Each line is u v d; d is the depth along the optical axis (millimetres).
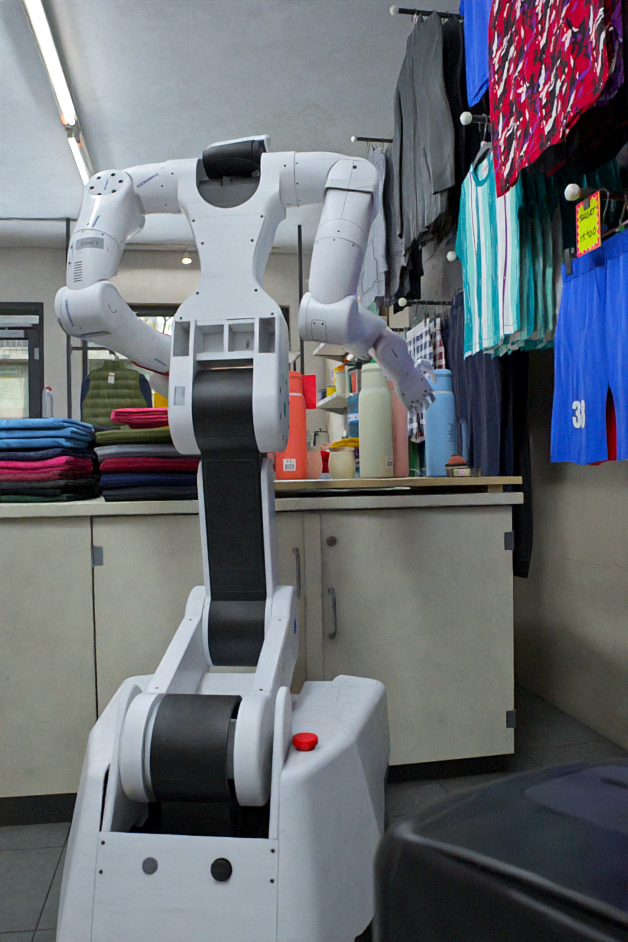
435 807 391
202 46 3162
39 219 5243
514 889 301
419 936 344
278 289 6254
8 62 3219
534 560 2503
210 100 3642
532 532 2281
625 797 379
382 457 1965
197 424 1245
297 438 2078
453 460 1988
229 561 1324
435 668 1758
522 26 1524
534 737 2089
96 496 2055
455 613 1767
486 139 2228
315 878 952
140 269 6058
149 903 937
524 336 1804
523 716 2275
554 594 2365
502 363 2273
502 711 1788
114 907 940
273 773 991
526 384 2249
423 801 1695
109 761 1028
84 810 997
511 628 1792
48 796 1603
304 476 2095
